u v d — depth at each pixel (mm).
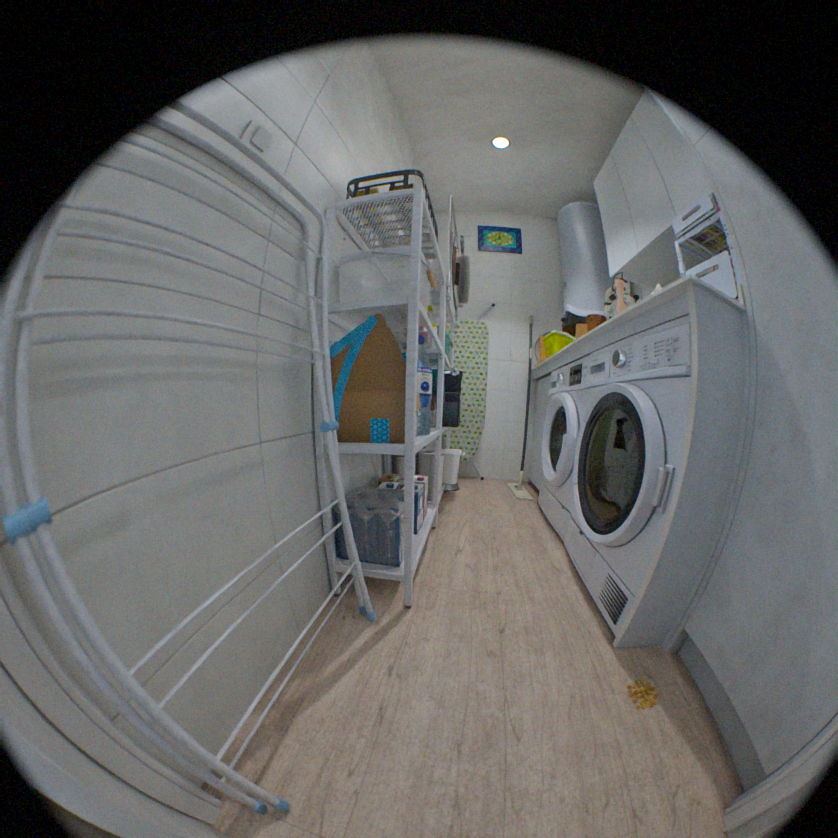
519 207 1290
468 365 1897
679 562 474
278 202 267
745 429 320
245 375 382
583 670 539
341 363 587
